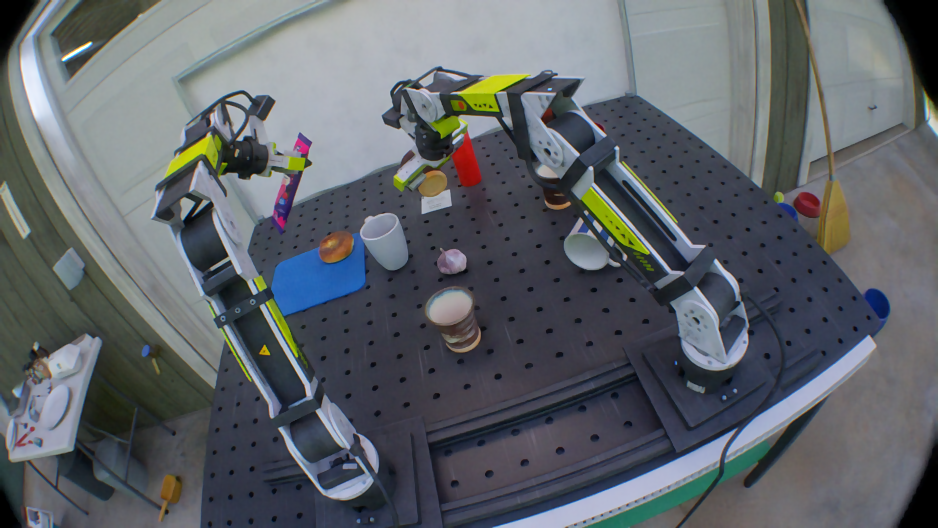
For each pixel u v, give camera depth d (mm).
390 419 679
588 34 1128
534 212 950
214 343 1872
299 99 1099
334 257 996
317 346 840
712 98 1648
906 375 986
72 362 1278
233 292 471
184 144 512
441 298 729
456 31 1070
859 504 794
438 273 894
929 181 1506
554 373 660
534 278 813
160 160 1300
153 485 1696
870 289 1206
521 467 566
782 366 420
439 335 778
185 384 1854
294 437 461
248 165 671
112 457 1533
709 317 433
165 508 1529
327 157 1235
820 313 559
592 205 491
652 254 462
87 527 1497
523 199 995
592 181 477
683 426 499
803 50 1376
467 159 1038
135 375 1739
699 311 443
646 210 509
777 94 1528
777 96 1535
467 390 682
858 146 2026
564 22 1086
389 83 1121
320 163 1247
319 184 1298
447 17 1037
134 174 1292
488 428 611
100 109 1082
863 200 1709
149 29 987
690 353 484
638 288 727
